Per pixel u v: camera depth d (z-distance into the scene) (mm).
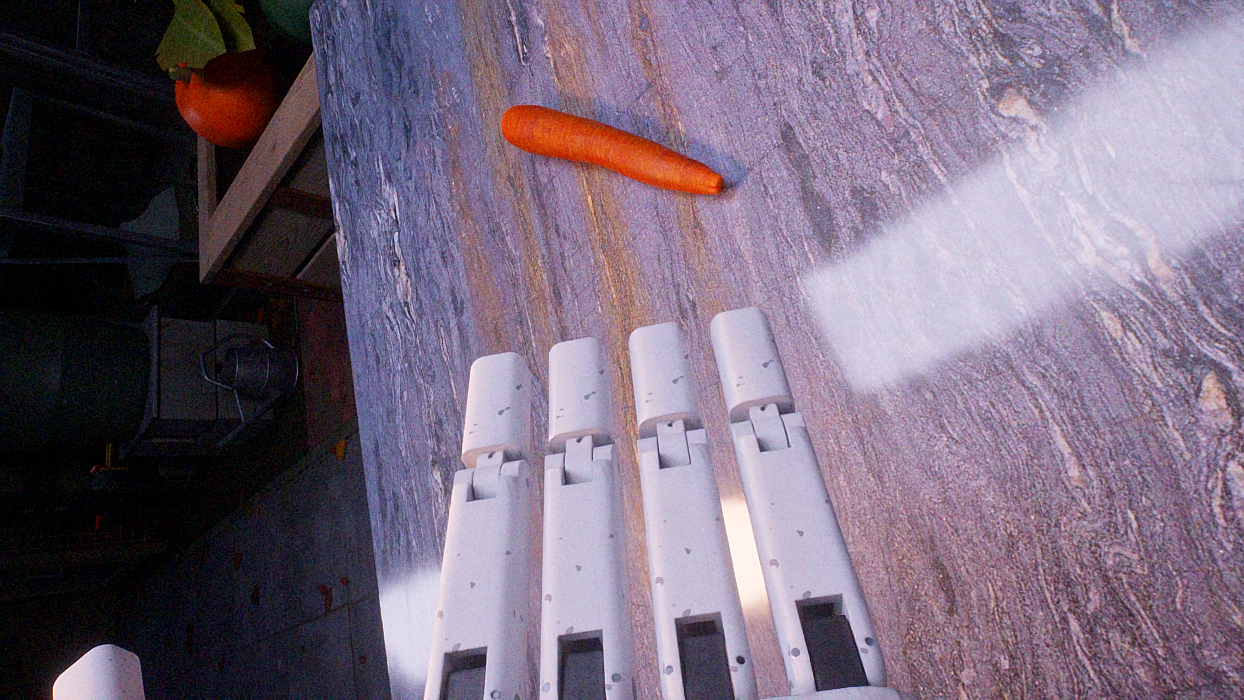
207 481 3091
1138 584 203
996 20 247
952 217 251
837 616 109
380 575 511
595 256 382
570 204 402
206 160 1505
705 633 119
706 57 341
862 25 284
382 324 549
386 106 584
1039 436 225
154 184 4466
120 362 2319
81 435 2287
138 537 3384
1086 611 211
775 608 112
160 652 3321
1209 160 202
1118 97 219
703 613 112
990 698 227
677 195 345
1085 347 218
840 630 107
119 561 3338
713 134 333
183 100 1294
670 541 122
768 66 314
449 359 475
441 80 523
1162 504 201
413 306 518
